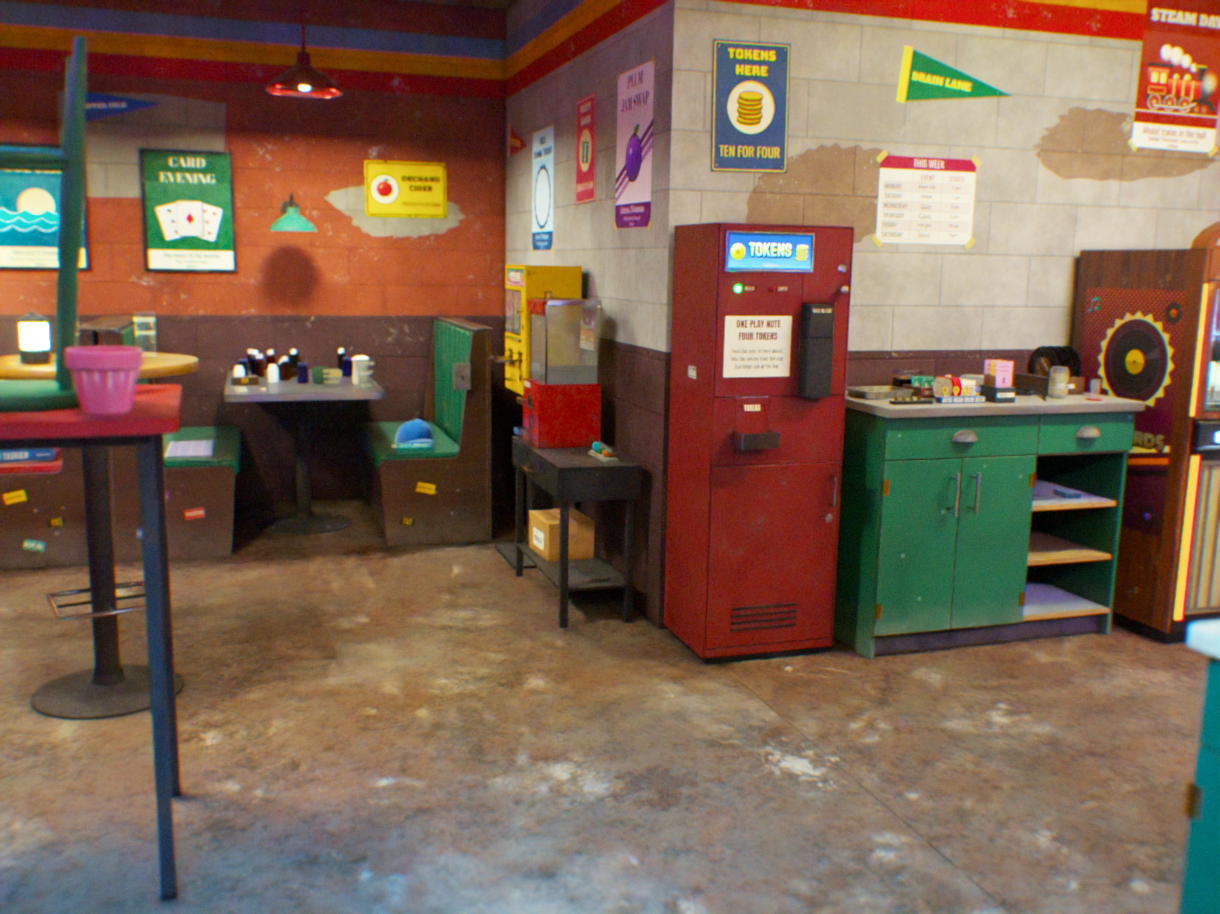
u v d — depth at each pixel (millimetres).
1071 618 4237
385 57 6095
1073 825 2786
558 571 4437
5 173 5627
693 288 3798
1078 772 3081
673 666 3839
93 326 4918
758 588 3856
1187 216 4644
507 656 3908
